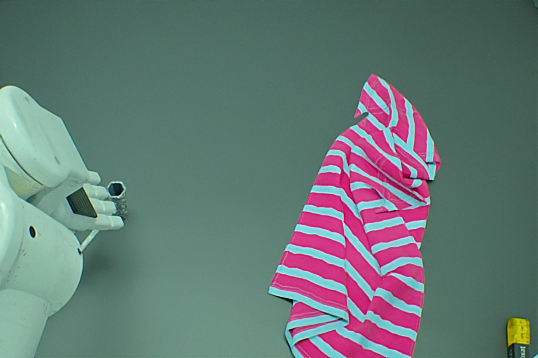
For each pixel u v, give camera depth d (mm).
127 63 955
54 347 703
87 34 980
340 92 970
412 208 856
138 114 902
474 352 757
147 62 960
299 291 764
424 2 1117
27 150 408
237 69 972
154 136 884
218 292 765
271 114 930
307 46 1018
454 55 1048
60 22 989
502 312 791
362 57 1018
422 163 892
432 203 874
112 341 715
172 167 858
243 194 847
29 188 432
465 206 877
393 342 751
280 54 1001
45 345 703
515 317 789
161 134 887
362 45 1034
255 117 923
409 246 817
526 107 1000
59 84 917
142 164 856
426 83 1003
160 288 759
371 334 749
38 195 482
